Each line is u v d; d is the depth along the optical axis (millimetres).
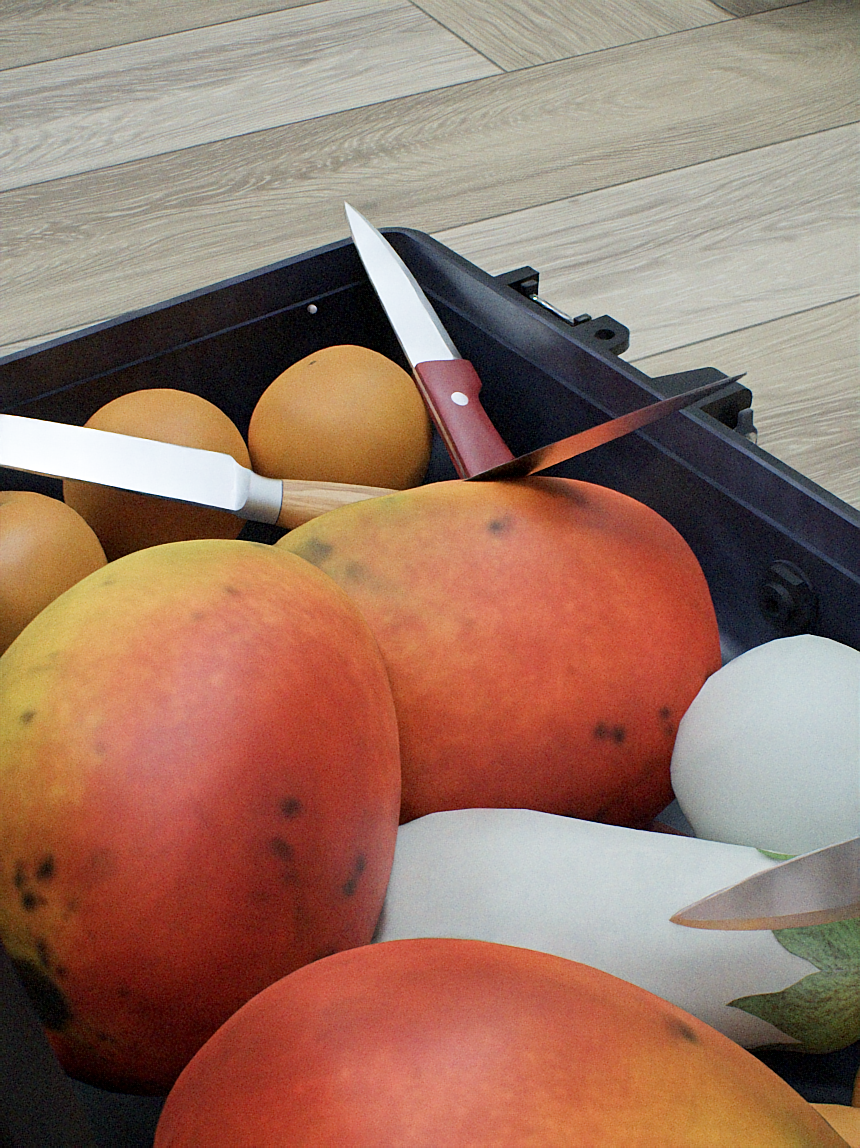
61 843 476
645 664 600
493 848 556
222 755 483
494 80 1165
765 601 707
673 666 606
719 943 530
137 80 1183
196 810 477
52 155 1108
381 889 525
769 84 1147
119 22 1254
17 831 482
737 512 718
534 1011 383
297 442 768
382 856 521
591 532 605
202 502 737
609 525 611
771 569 702
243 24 1244
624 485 769
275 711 494
